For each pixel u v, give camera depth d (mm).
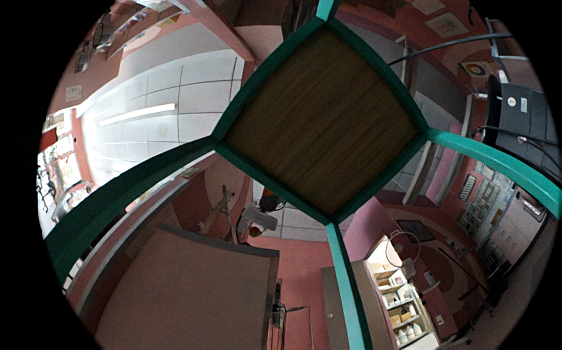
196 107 2044
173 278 244
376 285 1916
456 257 1037
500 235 643
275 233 3453
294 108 249
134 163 2418
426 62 1328
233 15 389
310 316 1837
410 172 2754
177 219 511
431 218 2043
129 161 2376
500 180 917
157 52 1055
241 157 274
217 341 145
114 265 135
